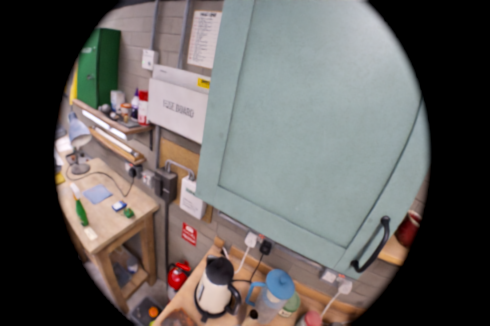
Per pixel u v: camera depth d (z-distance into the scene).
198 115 0.655
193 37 0.696
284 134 0.356
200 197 0.495
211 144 0.429
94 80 0.851
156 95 0.718
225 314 0.659
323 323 0.674
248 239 0.778
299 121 0.337
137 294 1.282
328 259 0.381
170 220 1.112
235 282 0.800
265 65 0.334
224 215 0.874
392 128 0.271
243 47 0.334
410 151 0.260
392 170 0.288
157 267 1.414
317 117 0.321
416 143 0.252
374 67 0.259
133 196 1.090
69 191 0.924
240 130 0.395
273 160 0.381
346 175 0.326
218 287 0.579
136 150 1.051
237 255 0.915
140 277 1.244
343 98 0.294
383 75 0.256
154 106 0.740
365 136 0.295
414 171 0.263
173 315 0.537
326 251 0.378
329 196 0.351
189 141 0.860
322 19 0.272
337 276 0.674
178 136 0.881
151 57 0.777
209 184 0.468
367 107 0.281
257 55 0.335
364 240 0.334
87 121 1.287
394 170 0.281
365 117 0.287
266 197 0.414
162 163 0.963
